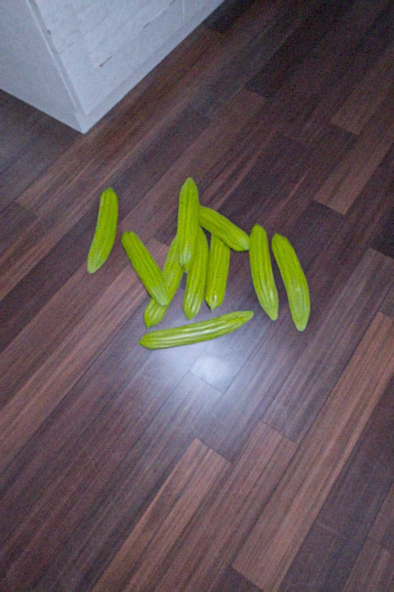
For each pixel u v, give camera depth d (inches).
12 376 18.75
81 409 18.13
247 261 20.88
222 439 17.57
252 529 16.24
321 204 22.17
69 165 23.44
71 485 16.94
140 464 17.22
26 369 18.87
